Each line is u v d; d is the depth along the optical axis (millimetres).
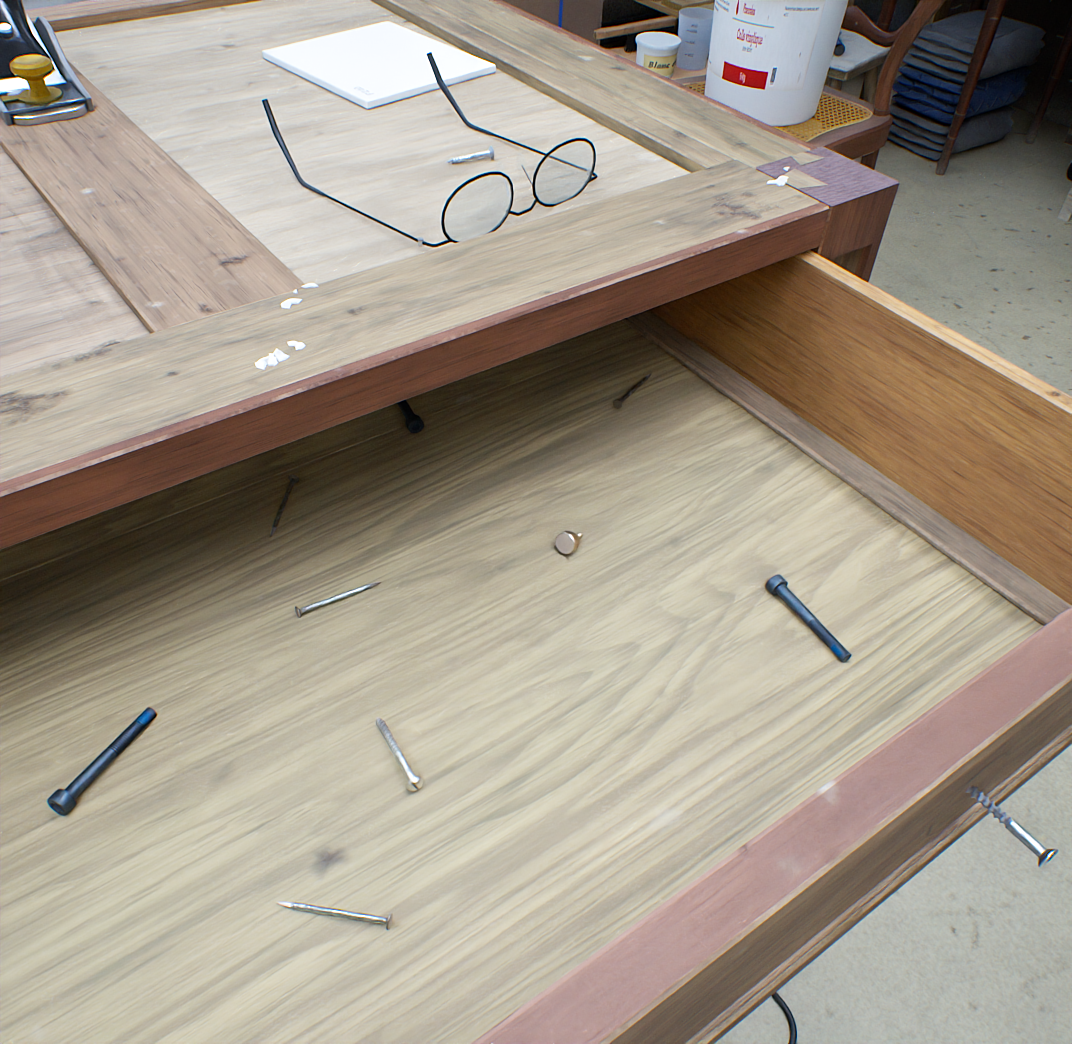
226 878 386
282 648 468
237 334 433
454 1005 355
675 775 428
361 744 432
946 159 2896
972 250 2589
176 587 493
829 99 2070
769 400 620
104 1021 346
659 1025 302
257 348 426
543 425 600
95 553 508
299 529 527
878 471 574
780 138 615
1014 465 501
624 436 596
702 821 412
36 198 539
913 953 1224
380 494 549
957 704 336
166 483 392
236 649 467
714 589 508
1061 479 483
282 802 410
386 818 407
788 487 568
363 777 420
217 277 469
